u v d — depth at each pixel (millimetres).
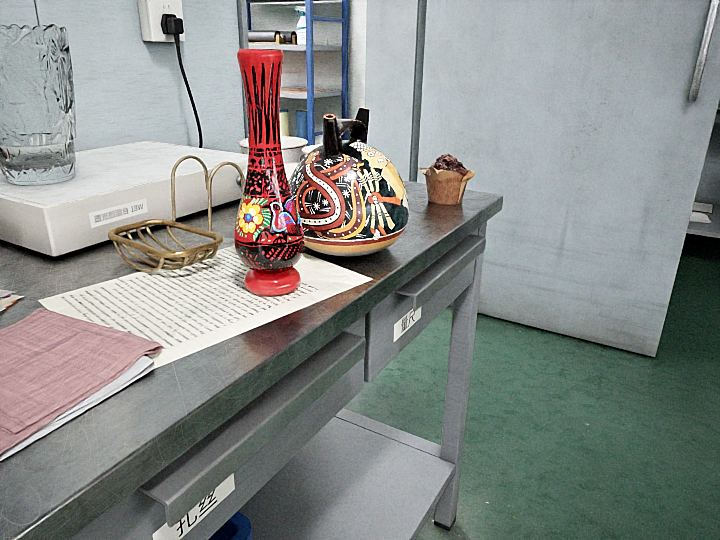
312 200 660
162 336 516
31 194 716
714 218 3021
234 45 1339
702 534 1294
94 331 502
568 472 1477
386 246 702
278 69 529
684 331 2225
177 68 1209
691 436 1622
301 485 1151
